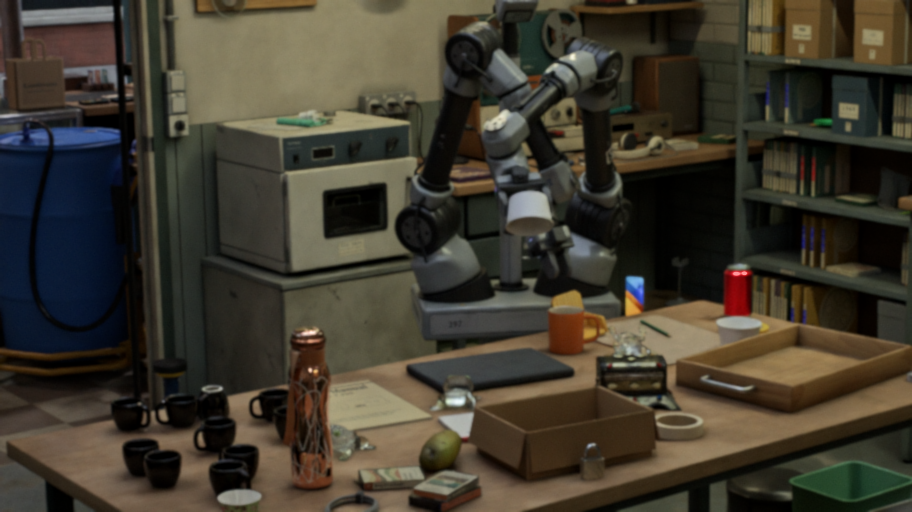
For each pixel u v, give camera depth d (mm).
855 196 6158
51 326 6559
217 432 3173
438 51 6383
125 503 2942
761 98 6408
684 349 3852
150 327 5900
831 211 6068
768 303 6399
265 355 5657
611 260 4283
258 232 5681
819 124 6185
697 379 3545
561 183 4023
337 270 5689
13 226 6520
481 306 4191
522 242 5999
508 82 3981
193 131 5843
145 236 5836
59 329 6562
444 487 2899
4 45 13609
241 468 2940
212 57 5841
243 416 3422
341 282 5640
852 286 6036
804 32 6085
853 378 3517
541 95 3803
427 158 4166
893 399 3469
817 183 6235
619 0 6608
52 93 7201
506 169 3703
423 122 6393
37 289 6517
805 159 6248
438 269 4213
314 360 2952
